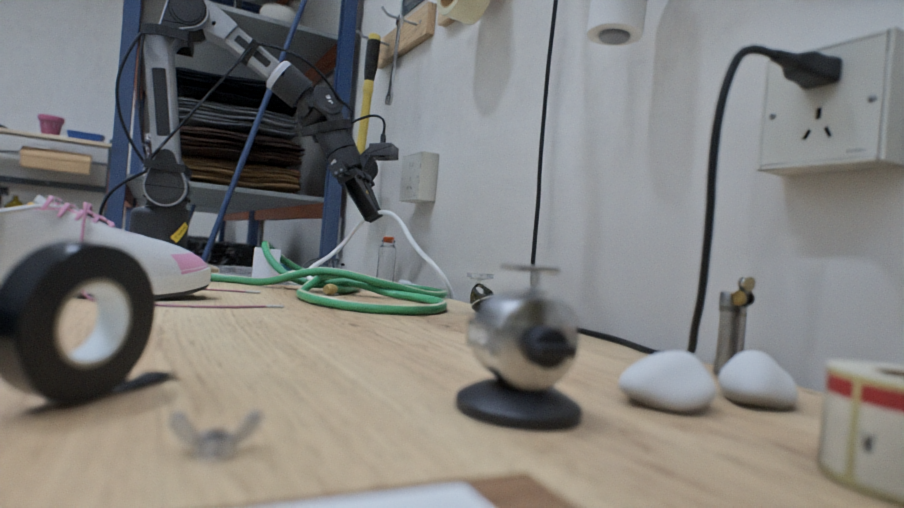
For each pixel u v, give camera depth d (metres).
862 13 0.405
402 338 0.460
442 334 0.501
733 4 0.498
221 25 0.922
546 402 0.256
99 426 0.207
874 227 0.388
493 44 0.855
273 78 0.954
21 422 0.204
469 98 0.908
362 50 1.414
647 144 0.573
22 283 0.204
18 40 3.549
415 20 1.082
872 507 0.194
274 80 0.956
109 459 0.179
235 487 0.167
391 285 0.782
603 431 0.255
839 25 0.418
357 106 1.415
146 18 1.410
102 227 0.543
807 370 0.420
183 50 0.972
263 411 0.241
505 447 0.222
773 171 0.428
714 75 0.509
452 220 0.928
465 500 0.158
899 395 0.198
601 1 0.522
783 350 0.437
